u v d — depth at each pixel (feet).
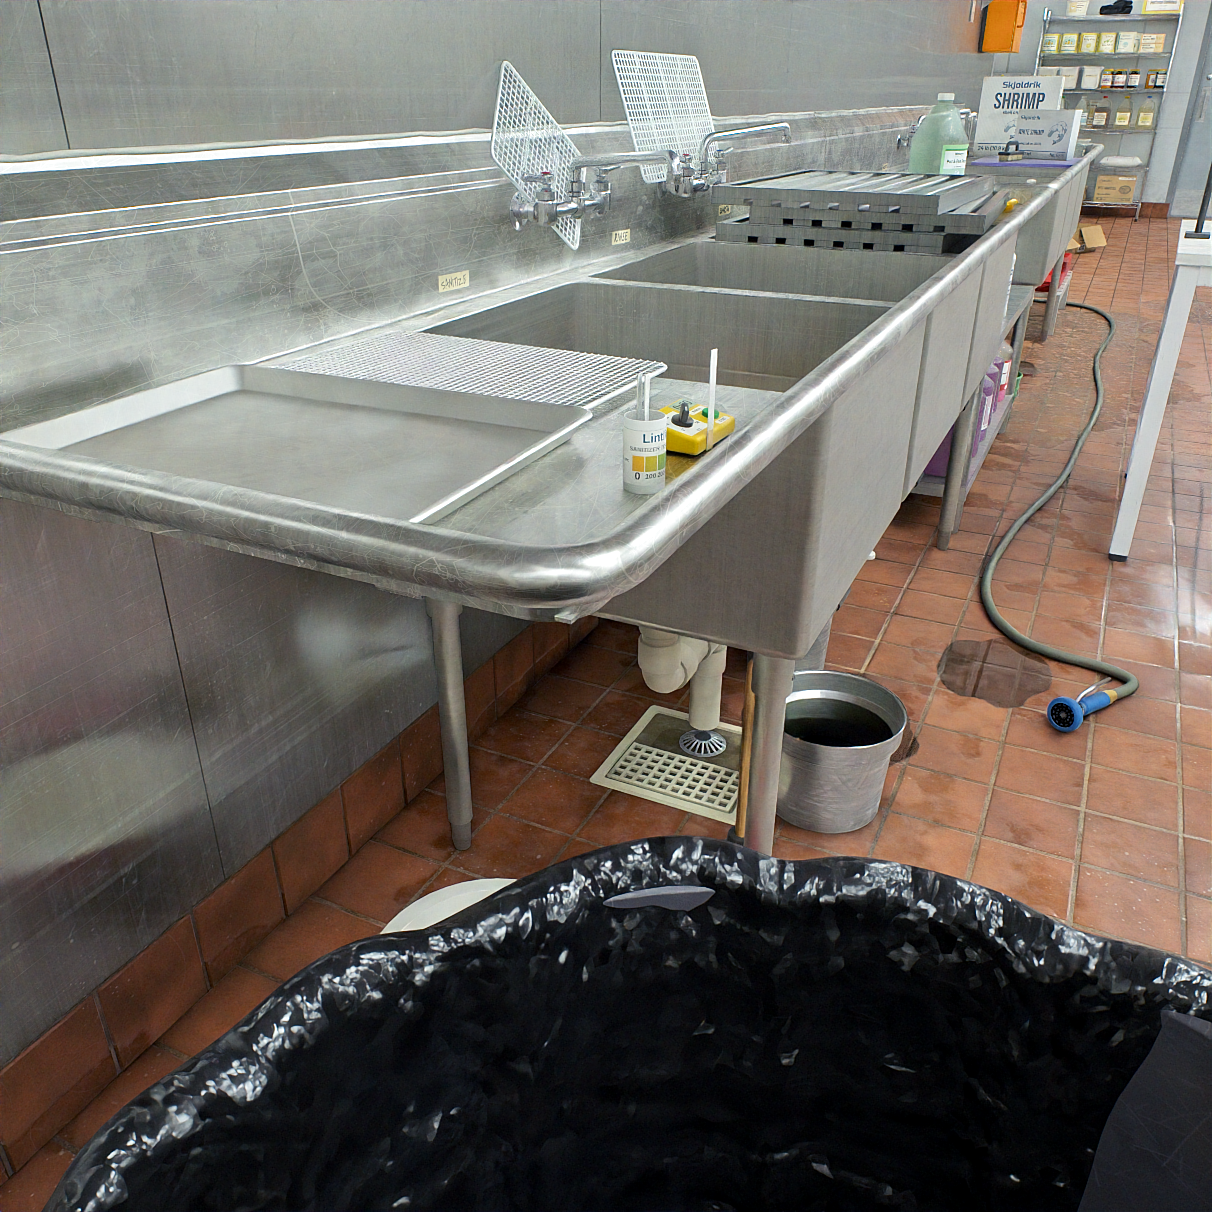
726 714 7.018
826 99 10.972
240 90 3.992
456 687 5.258
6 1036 3.887
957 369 6.619
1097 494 10.869
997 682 7.401
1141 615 8.352
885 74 13.053
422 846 5.788
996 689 7.314
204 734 4.511
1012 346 12.328
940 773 6.411
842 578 4.493
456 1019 1.694
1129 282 23.037
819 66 10.528
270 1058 1.442
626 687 7.336
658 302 5.757
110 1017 4.316
